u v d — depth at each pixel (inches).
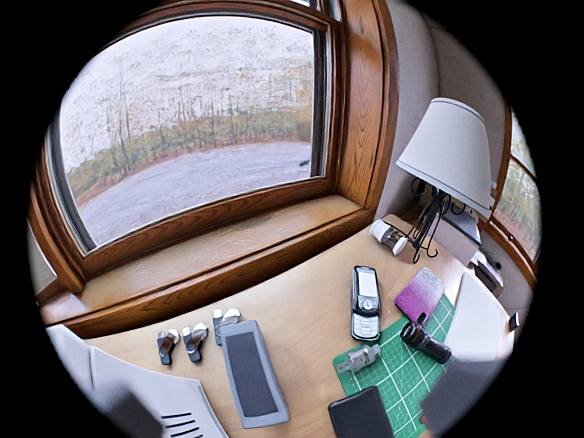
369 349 5.34
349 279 10.33
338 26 5.90
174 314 9.16
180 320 7.41
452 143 4.44
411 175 23.77
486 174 3.14
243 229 13.45
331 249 12.97
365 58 7.64
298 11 4.04
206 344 6.52
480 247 20.45
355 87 10.95
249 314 8.36
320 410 3.79
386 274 10.37
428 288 8.10
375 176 14.47
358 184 16.69
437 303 6.84
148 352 5.00
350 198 18.55
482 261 11.63
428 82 11.48
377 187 15.44
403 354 5.24
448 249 16.07
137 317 7.10
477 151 3.11
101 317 4.73
